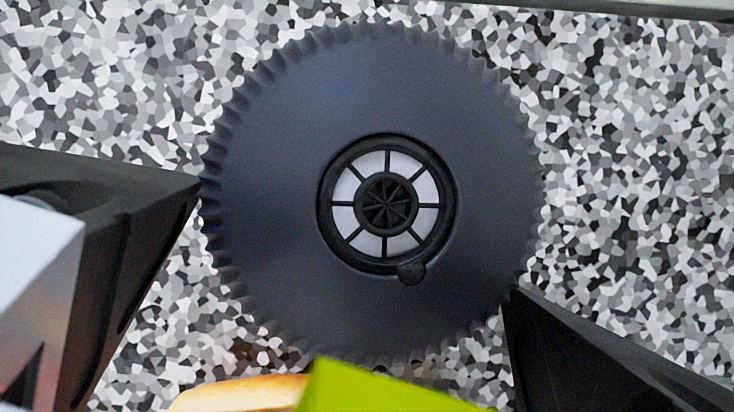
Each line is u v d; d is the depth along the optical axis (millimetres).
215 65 234
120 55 230
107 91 231
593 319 258
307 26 235
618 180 253
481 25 242
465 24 241
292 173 87
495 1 311
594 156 251
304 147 87
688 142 255
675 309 261
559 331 100
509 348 116
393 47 91
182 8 230
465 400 256
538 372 104
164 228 90
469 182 88
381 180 87
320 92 88
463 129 89
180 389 244
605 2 302
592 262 256
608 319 259
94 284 64
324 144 86
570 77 247
